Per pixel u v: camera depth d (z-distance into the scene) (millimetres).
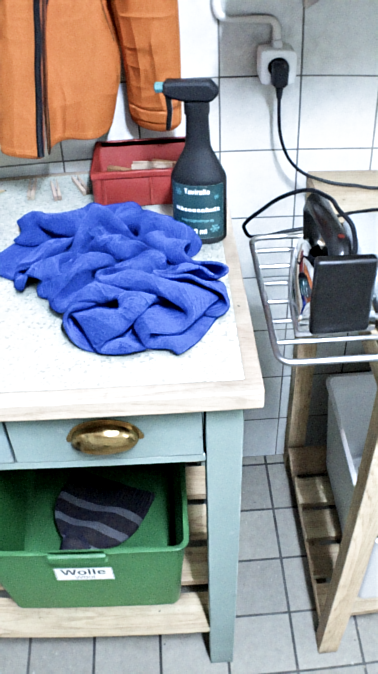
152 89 1064
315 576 1454
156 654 1417
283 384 1673
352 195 1207
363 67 1158
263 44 1120
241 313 915
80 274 918
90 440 862
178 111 1108
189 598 1346
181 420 875
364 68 1159
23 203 1172
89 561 1146
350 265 797
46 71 961
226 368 831
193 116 915
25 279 928
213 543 1065
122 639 1447
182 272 935
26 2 897
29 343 879
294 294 908
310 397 1632
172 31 987
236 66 1151
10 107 1003
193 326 884
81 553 1144
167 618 1312
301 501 1610
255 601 1512
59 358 854
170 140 1196
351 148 1266
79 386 815
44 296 935
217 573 1130
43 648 1429
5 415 807
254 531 1663
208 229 1023
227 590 1173
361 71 1163
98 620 1310
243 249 1409
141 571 1214
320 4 1079
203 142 947
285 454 1796
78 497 1482
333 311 841
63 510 1438
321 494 1623
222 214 1017
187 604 1335
